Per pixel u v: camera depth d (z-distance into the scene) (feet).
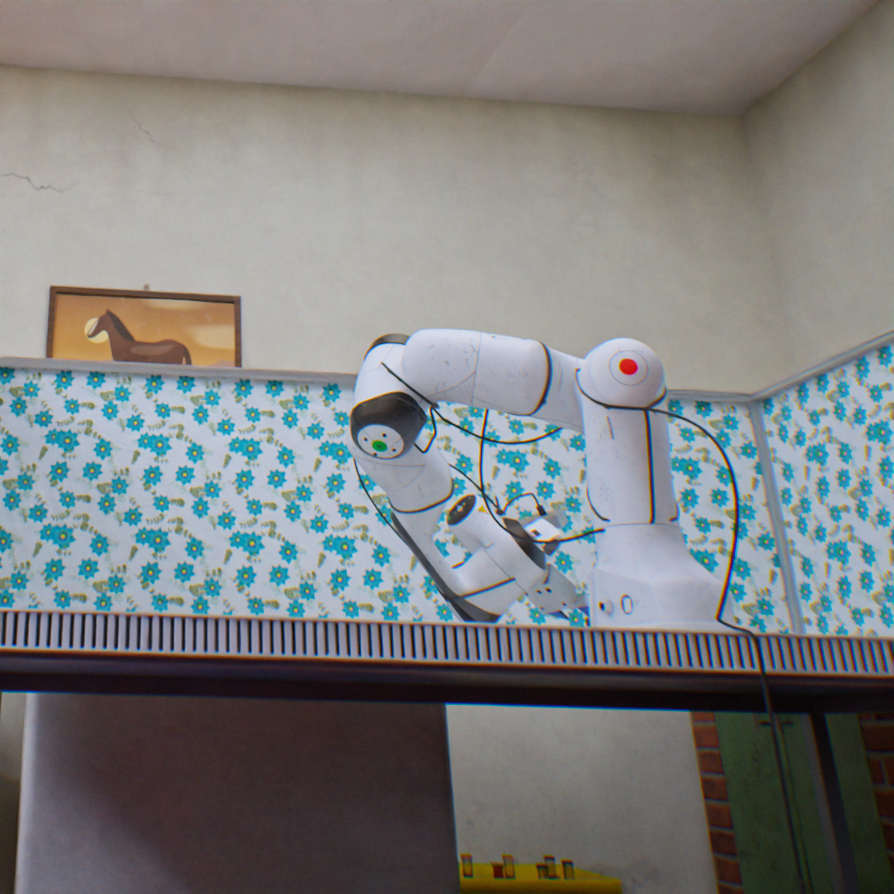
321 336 12.432
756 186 13.722
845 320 12.073
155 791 8.345
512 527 6.386
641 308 12.927
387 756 8.587
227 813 8.331
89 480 8.815
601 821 10.741
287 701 8.676
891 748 8.480
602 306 12.892
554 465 9.193
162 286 12.494
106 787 8.326
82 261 12.524
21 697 10.705
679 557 4.962
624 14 12.214
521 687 8.329
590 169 13.601
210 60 13.241
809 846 9.295
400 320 12.594
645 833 10.735
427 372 5.638
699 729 10.879
